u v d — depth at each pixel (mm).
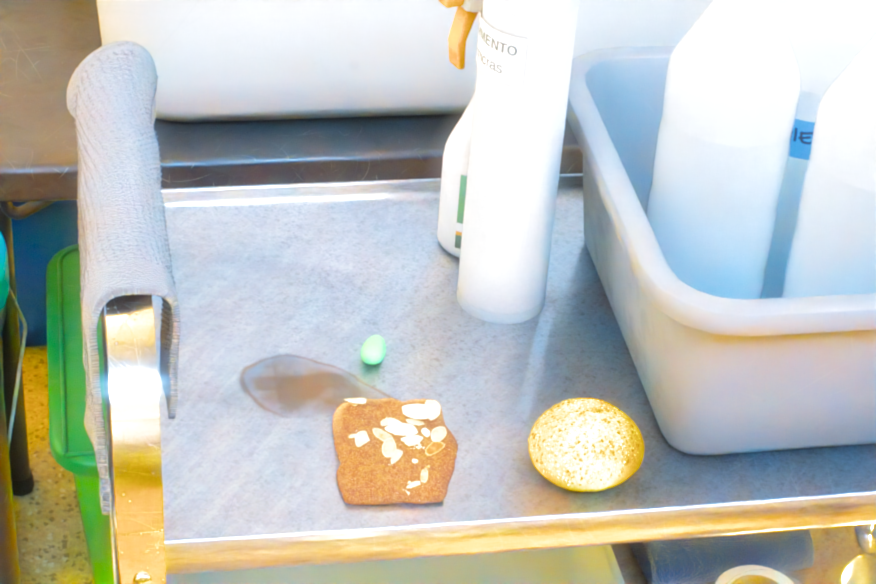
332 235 1457
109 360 1103
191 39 1497
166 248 1182
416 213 1489
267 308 1379
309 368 1328
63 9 1714
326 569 1555
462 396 1315
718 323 1176
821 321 1184
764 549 1564
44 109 1575
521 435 1287
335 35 1517
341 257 1435
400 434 1267
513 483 1248
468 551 1208
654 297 1196
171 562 1172
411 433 1268
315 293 1397
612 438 1238
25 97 1588
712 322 1176
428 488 1229
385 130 1583
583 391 1328
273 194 1483
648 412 1315
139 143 1248
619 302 1364
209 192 1472
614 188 1274
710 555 1557
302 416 1287
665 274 1199
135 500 1119
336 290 1402
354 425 1274
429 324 1377
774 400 1249
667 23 1562
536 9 1239
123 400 1100
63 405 1844
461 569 1566
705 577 1557
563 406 1262
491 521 1198
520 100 1279
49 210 2321
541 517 1203
